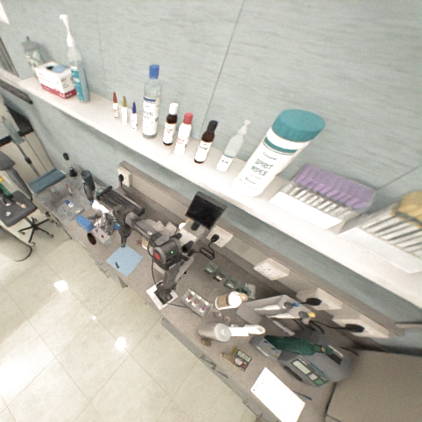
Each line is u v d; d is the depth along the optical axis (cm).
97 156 110.4
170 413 127.8
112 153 97.0
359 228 36.5
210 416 126.8
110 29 52.6
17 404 131.1
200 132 55.8
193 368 140.5
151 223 100.0
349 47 29.1
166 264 44.7
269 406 62.3
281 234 61.2
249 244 69.7
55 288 172.5
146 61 52.0
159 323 156.4
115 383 136.4
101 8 50.3
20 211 154.8
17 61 97.7
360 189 34.6
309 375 60.7
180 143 50.3
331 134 37.1
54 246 195.0
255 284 83.4
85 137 104.5
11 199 155.7
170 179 80.0
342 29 28.4
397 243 34.4
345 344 71.2
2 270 182.1
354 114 33.4
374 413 50.8
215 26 37.7
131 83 60.2
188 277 85.4
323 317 73.2
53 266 183.6
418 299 33.5
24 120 147.5
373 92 30.4
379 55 27.9
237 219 69.8
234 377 66.5
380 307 55.5
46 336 152.5
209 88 46.1
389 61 27.7
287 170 46.9
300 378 63.8
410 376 50.2
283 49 33.7
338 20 28.1
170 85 52.1
